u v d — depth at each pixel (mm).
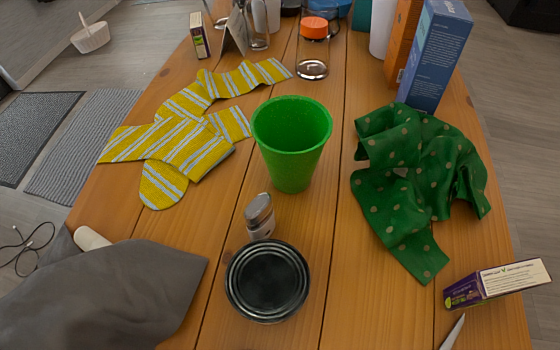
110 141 422
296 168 290
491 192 338
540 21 2104
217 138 404
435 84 327
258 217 270
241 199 356
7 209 1275
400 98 396
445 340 239
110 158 404
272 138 336
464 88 465
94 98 1751
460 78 483
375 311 271
